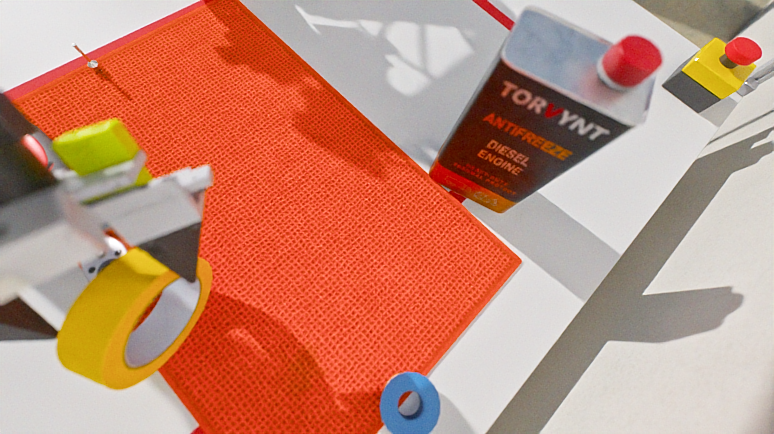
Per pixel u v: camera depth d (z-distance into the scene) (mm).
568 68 223
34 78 391
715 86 446
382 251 360
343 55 451
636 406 287
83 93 389
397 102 433
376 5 490
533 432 356
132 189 178
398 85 443
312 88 424
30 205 131
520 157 289
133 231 185
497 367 333
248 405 298
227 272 336
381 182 388
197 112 395
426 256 363
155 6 447
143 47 419
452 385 323
